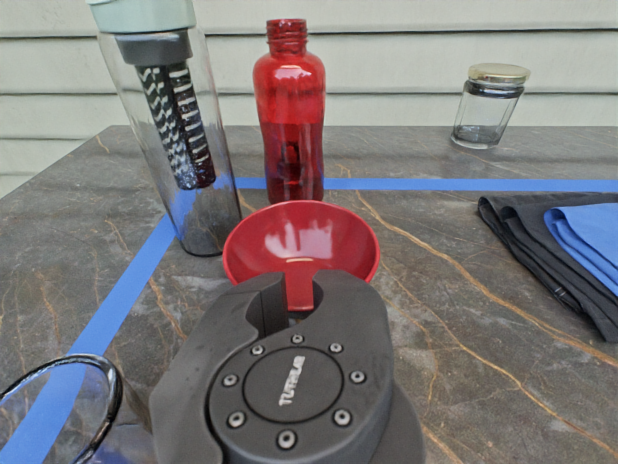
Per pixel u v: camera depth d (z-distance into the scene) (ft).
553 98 2.158
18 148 2.730
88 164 1.577
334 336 0.304
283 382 0.247
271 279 0.498
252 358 0.279
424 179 1.391
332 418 0.211
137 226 1.166
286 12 1.912
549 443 0.601
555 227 0.994
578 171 1.420
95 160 1.612
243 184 1.389
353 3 1.863
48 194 1.358
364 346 0.286
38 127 2.556
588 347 0.753
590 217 0.975
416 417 0.255
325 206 0.935
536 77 2.054
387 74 2.107
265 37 2.035
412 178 1.401
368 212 1.205
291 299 0.848
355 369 0.257
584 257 0.906
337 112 2.317
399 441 0.236
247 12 1.927
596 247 0.893
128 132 1.907
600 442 0.601
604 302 0.800
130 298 0.898
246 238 0.879
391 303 0.867
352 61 2.078
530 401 0.661
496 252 1.017
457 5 1.832
